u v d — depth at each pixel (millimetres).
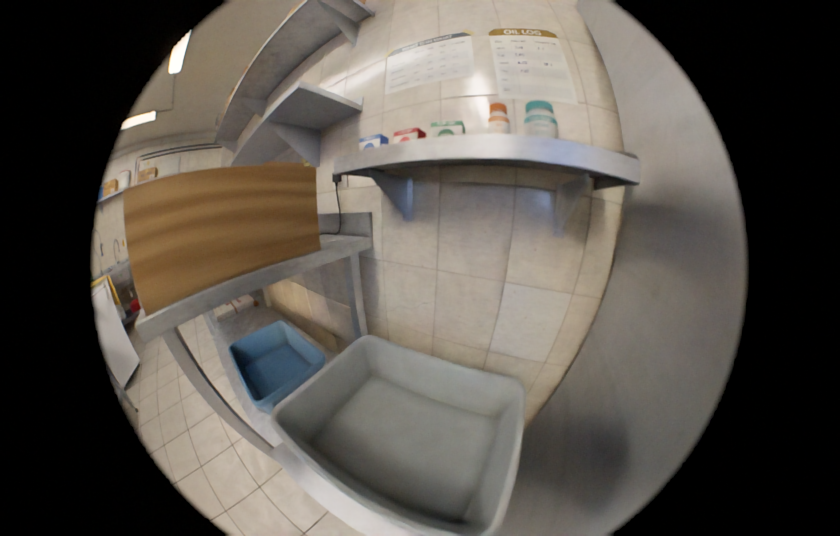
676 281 98
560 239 387
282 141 619
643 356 139
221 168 192
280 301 1288
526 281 456
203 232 191
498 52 274
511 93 317
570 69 209
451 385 465
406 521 108
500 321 520
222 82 625
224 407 210
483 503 158
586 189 320
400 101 449
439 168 473
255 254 301
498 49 269
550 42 187
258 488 225
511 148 225
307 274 927
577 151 180
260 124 402
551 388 491
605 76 160
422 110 434
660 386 76
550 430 346
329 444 321
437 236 536
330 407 410
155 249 100
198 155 1345
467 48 300
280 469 380
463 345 606
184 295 161
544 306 448
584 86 214
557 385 478
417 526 99
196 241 180
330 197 686
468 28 263
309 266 425
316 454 270
